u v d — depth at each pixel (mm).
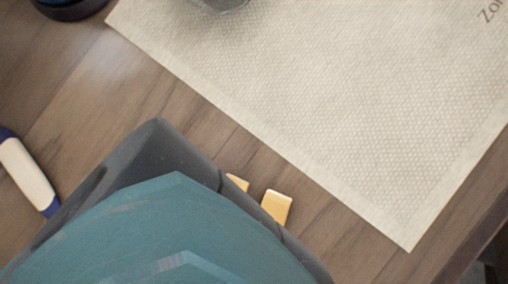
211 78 395
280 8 390
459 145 346
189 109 396
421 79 358
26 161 410
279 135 376
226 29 398
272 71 384
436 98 354
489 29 352
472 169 342
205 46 400
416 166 350
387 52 366
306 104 374
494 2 354
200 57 399
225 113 388
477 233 336
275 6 391
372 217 352
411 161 351
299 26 384
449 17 359
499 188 336
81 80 422
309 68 378
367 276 348
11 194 422
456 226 339
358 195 356
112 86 414
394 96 360
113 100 412
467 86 350
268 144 376
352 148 362
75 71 424
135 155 54
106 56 419
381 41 368
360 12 375
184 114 396
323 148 367
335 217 358
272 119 379
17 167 410
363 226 353
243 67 390
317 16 382
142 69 410
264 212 66
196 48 401
